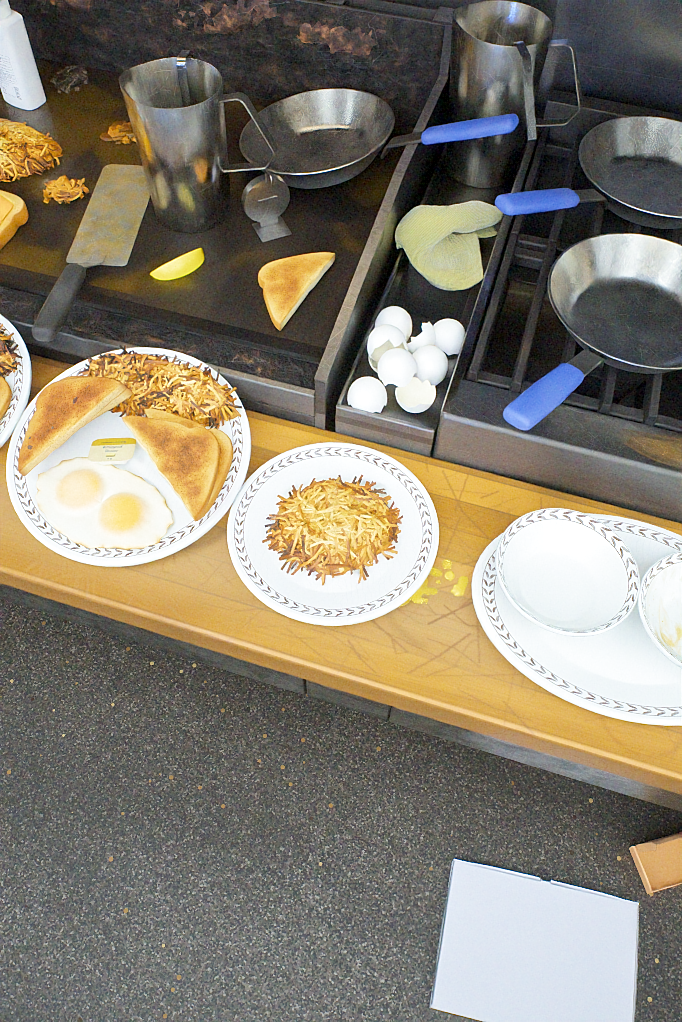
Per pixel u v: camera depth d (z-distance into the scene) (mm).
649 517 830
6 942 1381
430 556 777
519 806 1519
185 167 920
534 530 763
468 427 816
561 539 769
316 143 1092
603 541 754
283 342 911
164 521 795
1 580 809
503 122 891
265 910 1416
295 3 1037
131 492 808
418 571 770
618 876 1453
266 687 1640
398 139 988
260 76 1136
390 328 861
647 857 1470
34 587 795
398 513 811
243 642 750
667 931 1404
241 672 1468
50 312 841
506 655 722
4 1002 1331
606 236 888
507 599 759
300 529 777
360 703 1412
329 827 1495
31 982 1348
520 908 1400
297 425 889
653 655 735
